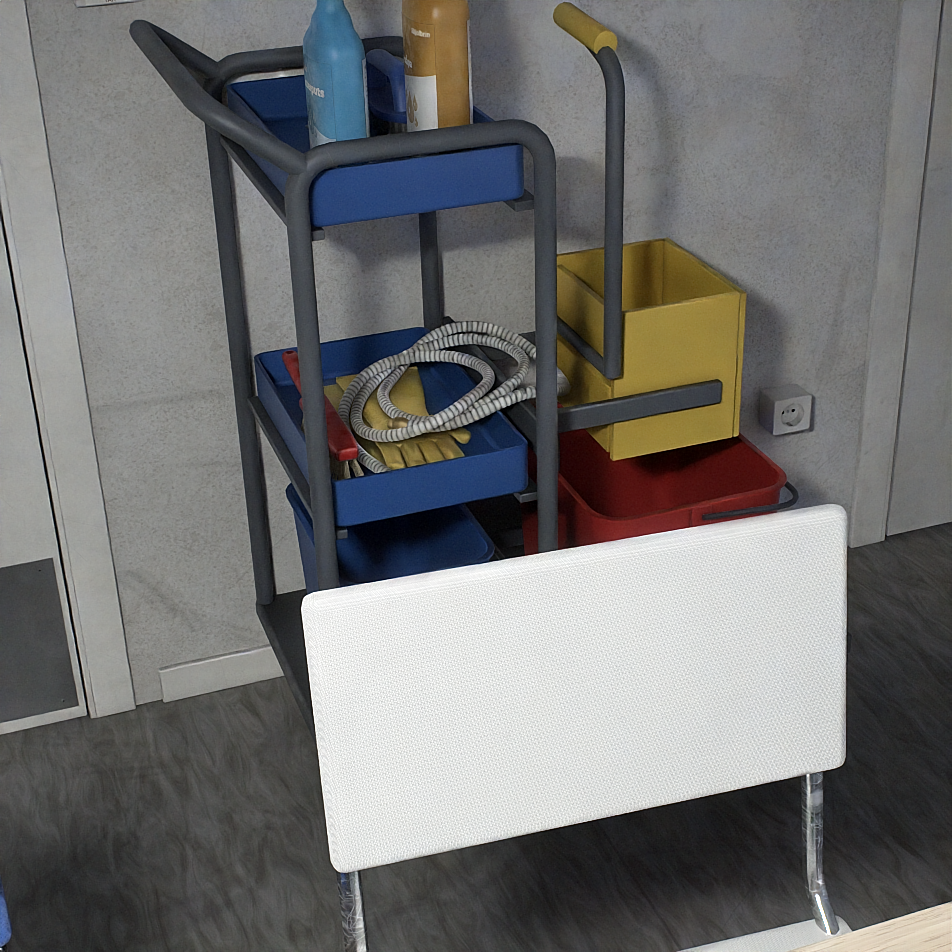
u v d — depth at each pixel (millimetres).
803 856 1311
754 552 1171
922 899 1976
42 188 1987
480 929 1952
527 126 1675
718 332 2002
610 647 1163
